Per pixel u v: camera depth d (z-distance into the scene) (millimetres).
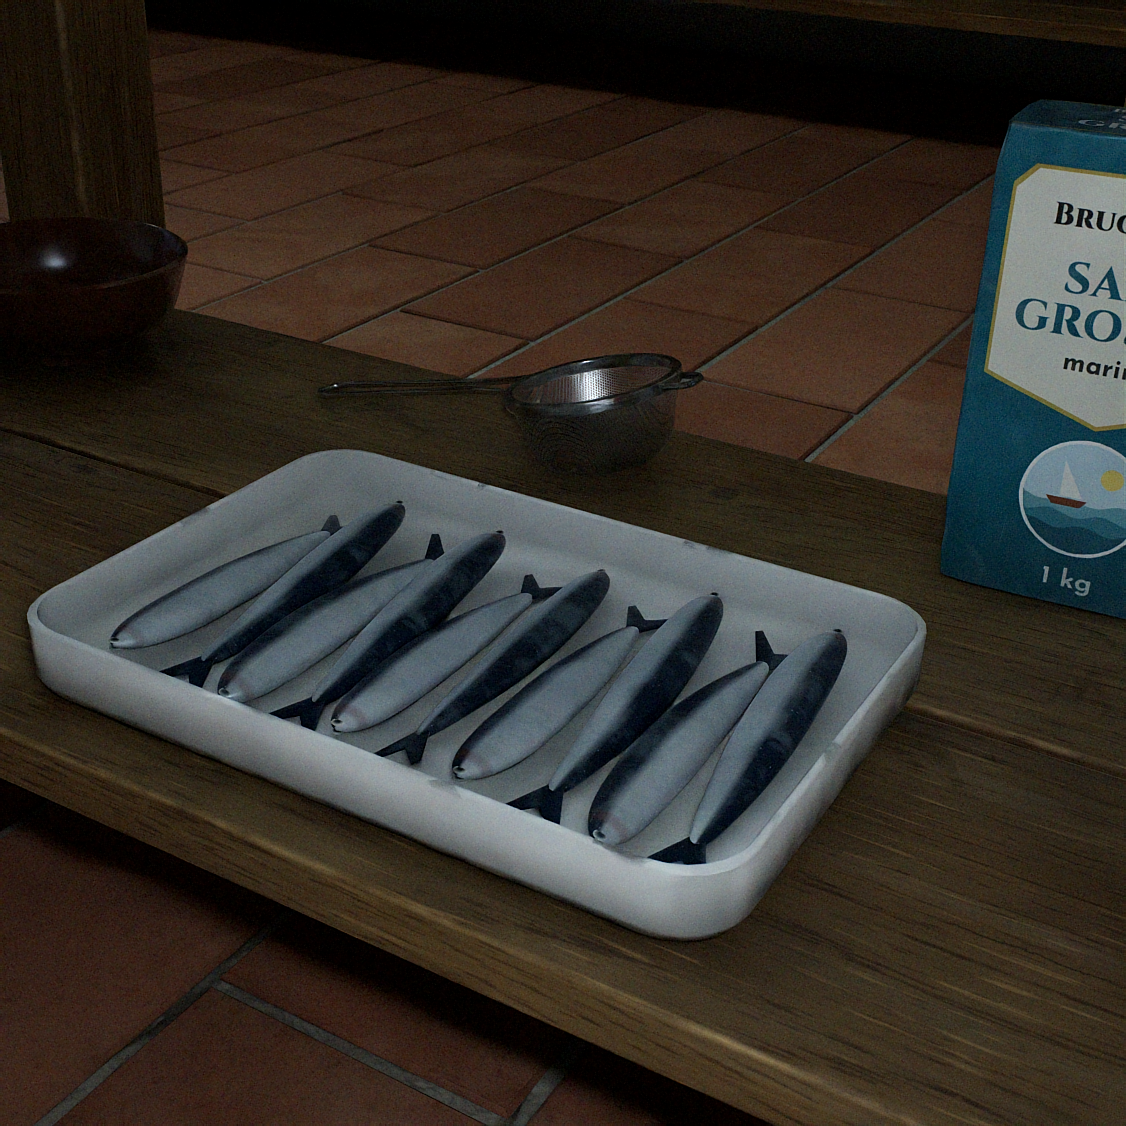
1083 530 526
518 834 389
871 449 1091
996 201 495
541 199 1668
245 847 419
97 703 459
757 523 593
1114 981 376
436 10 2727
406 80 2229
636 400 592
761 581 512
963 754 459
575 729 460
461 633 486
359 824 422
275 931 635
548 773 440
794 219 1622
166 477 619
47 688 478
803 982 373
